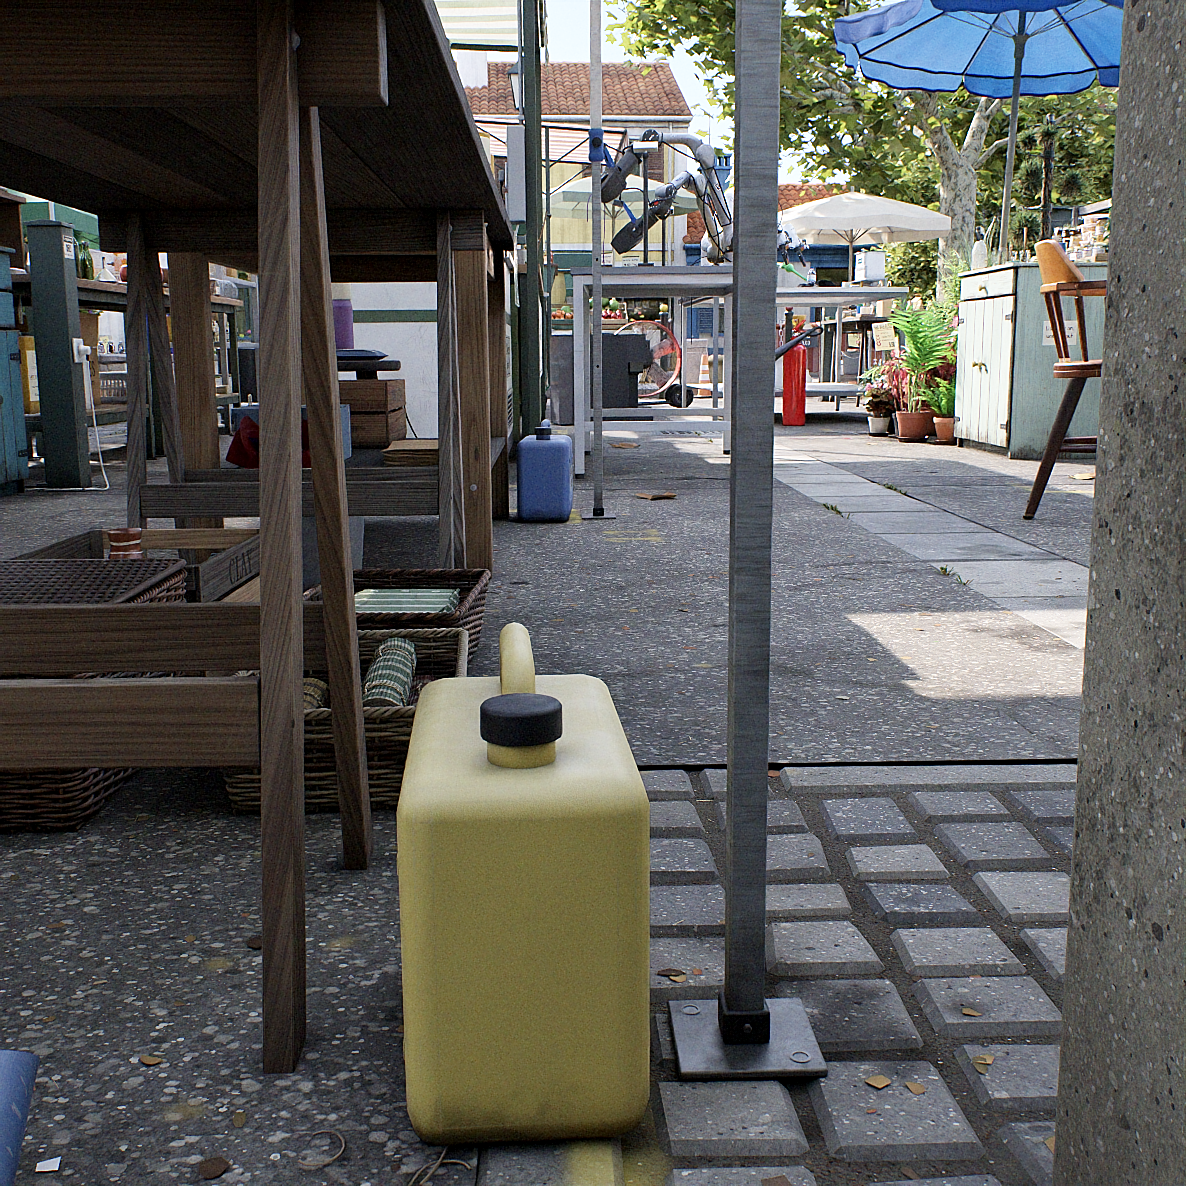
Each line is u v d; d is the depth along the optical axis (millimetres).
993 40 7622
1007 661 2045
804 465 5625
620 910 771
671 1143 810
